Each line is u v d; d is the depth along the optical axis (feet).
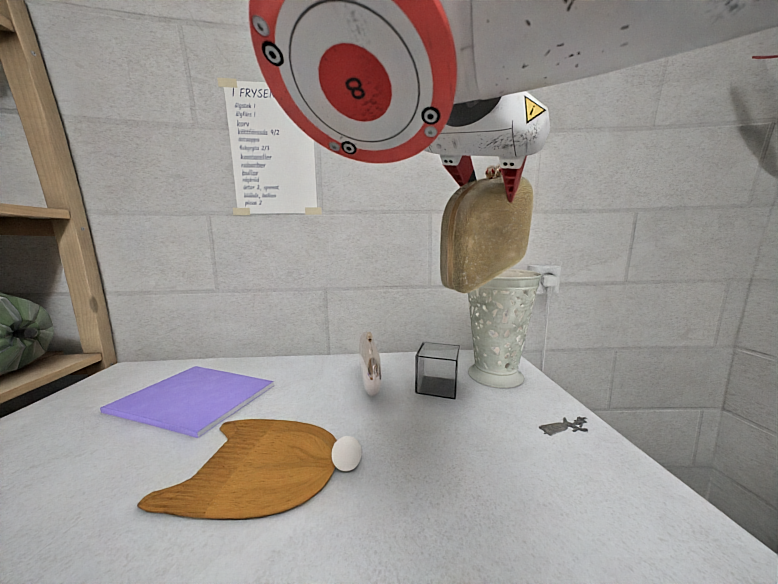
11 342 2.058
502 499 1.133
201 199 2.519
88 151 2.409
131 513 1.119
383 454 1.369
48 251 2.525
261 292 2.694
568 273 2.850
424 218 2.667
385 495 1.153
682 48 0.328
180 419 1.596
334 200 2.589
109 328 2.622
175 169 2.465
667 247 2.865
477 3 0.301
